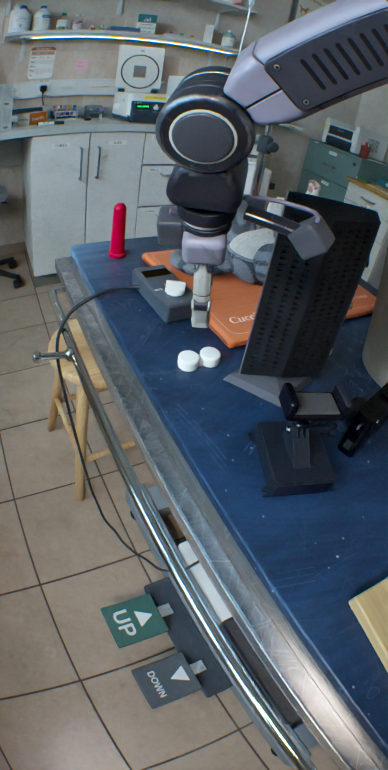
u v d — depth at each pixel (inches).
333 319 17.21
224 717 28.10
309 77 5.67
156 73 67.54
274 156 105.50
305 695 10.79
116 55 65.11
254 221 10.53
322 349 18.53
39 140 55.34
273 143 33.22
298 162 110.60
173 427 17.04
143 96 61.32
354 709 8.79
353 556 13.37
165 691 25.85
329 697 10.22
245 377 19.46
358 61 5.01
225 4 56.81
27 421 52.45
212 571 13.93
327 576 12.67
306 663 11.27
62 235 71.09
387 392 17.04
